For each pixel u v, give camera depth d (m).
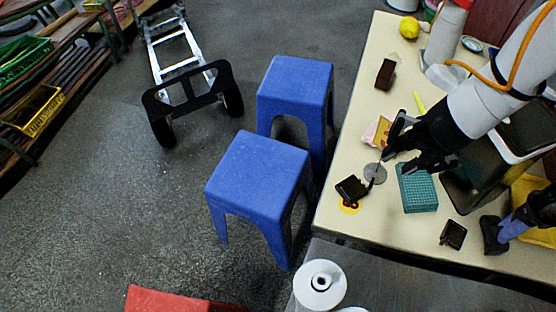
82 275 1.188
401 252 0.550
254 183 0.948
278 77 1.223
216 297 1.160
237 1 2.566
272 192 0.927
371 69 0.843
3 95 1.310
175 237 1.320
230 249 1.284
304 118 1.196
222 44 2.152
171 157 1.581
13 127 1.560
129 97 1.889
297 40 2.131
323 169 1.426
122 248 1.282
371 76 0.825
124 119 1.771
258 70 1.949
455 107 0.336
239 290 1.178
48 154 1.646
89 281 1.173
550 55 0.215
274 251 1.085
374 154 0.675
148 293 0.744
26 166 1.595
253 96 1.810
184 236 1.322
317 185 1.450
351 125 0.725
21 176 1.548
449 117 0.347
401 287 0.502
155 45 1.790
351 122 0.731
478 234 0.544
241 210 0.923
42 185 1.501
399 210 0.593
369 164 0.654
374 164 0.653
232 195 0.923
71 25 1.690
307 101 1.135
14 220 1.363
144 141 1.655
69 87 1.823
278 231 0.929
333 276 0.260
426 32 0.968
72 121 1.809
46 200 1.438
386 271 0.523
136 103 1.847
